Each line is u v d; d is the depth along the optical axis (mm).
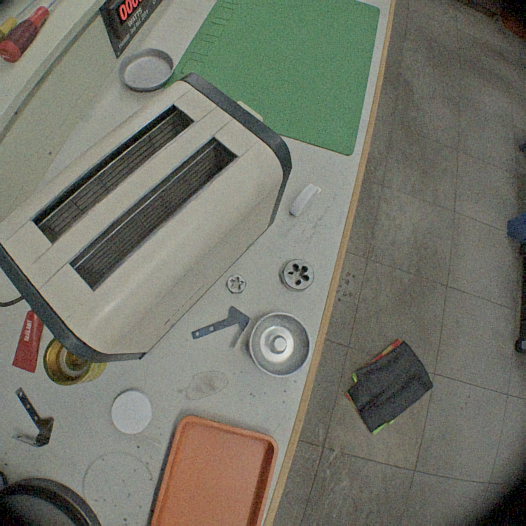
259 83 555
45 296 240
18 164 414
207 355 410
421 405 1205
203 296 433
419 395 1197
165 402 388
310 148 521
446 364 1262
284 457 378
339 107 550
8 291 416
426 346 1281
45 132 445
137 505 347
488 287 1383
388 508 1075
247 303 434
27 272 244
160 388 393
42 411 372
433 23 1978
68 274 247
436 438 1166
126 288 249
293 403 398
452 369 1257
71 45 427
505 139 1682
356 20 635
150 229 354
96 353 250
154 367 401
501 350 1293
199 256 283
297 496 1078
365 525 1052
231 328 422
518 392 1238
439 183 1540
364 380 1206
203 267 319
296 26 613
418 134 1630
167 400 389
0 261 245
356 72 582
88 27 444
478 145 1645
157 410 385
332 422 1170
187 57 566
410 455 1143
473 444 1162
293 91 554
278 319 412
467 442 1164
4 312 407
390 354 1222
